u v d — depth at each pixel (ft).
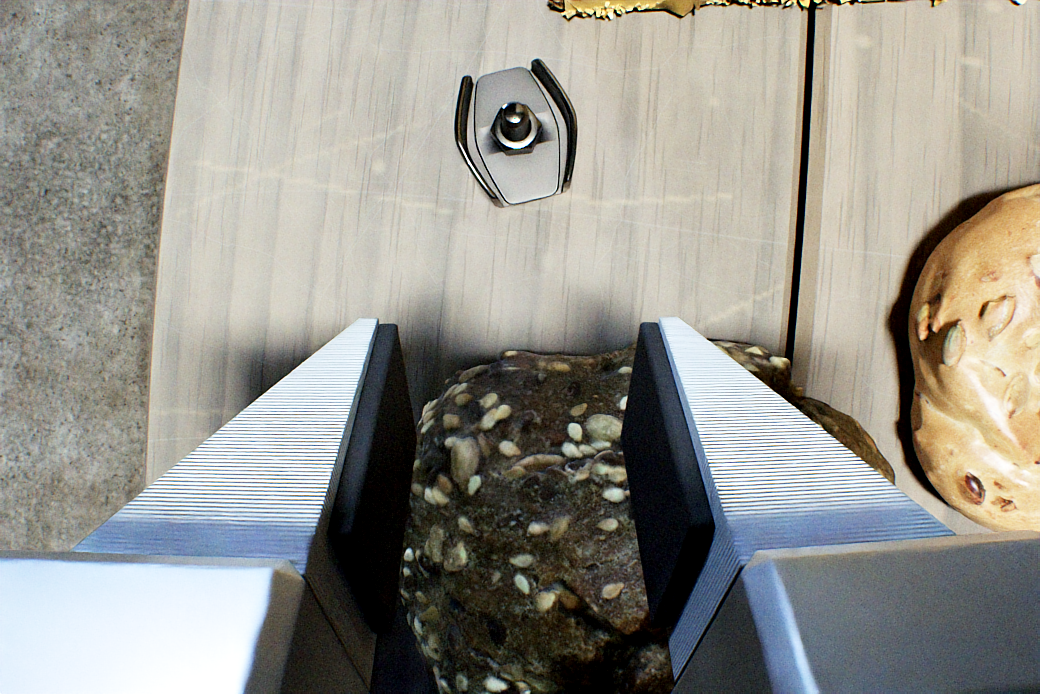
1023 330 0.360
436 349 0.449
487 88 0.431
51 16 3.021
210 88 0.443
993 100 0.441
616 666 0.331
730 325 0.448
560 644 0.330
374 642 0.181
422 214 0.446
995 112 0.441
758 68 0.442
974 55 0.440
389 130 0.444
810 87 0.455
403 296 0.448
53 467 3.099
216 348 0.449
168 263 0.447
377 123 0.444
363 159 0.445
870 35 0.440
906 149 0.443
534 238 0.446
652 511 0.184
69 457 3.097
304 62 0.442
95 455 3.096
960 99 0.441
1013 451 0.370
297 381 0.172
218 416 0.451
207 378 0.450
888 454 0.450
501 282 0.447
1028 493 0.370
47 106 3.037
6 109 3.037
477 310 0.448
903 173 0.443
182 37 0.447
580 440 0.370
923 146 0.443
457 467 0.363
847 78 0.441
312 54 0.442
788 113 0.443
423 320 0.448
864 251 0.445
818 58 0.448
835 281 0.446
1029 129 0.442
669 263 0.447
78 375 3.082
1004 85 0.441
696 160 0.444
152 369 0.450
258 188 0.445
